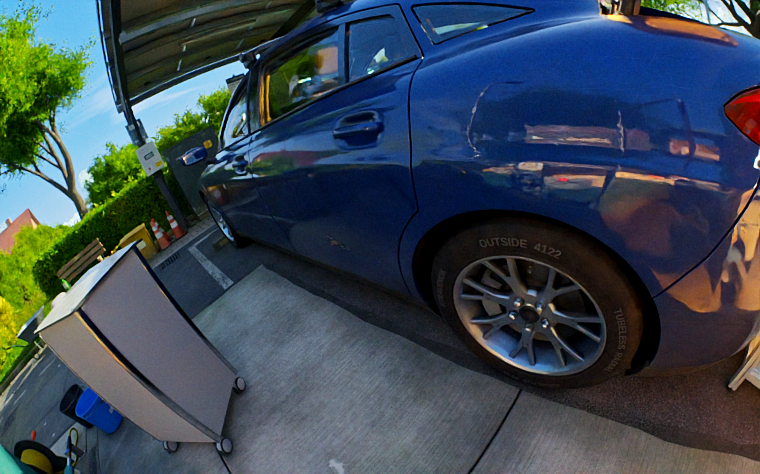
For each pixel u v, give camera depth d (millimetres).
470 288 917
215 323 1872
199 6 2354
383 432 943
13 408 1579
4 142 4571
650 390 641
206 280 2516
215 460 970
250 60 1369
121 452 1039
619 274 476
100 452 1037
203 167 4491
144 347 809
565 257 541
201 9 2080
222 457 988
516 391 898
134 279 862
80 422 1163
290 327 1604
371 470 828
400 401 1033
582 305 664
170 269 3184
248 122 1422
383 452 875
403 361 1189
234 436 1069
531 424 776
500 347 934
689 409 495
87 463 957
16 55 3373
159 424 898
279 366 1374
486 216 681
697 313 338
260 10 3274
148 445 1075
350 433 974
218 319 1903
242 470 915
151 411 839
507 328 962
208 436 923
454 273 836
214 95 14144
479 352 977
